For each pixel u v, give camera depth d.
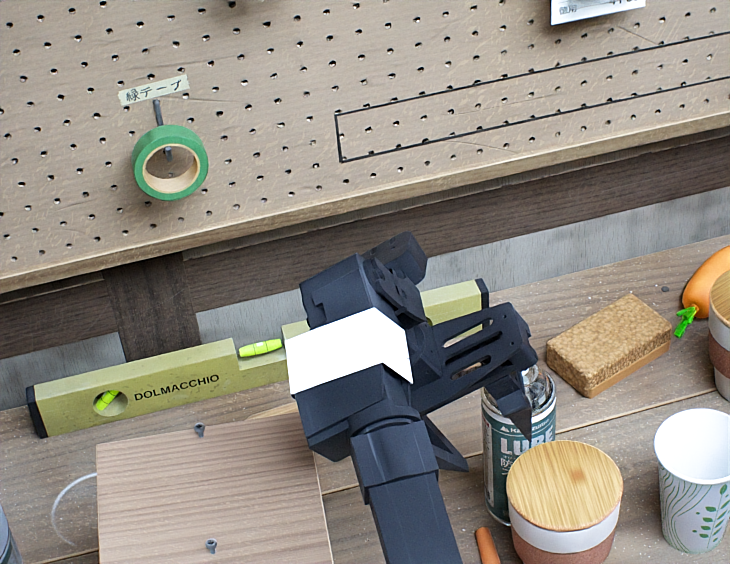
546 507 1.080
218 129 1.186
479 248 1.398
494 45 1.206
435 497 0.817
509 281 1.437
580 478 1.099
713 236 1.475
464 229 1.375
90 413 1.322
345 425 0.847
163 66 1.133
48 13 1.075
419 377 0.959
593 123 1.289
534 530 1.080
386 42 1.175
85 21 1.088
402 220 1.347
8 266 1.217
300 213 1.258
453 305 1.357
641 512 1.207
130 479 1.040
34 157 1.154
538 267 1.436
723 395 1.295
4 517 1.176
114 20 1.095
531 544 1.095
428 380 0.963
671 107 1.302
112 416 1.332
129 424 1.334
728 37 1.266
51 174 1.169
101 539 0.998
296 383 0.871
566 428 1.288
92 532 1.237
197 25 1.118
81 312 1.315
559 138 1.290
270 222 1.256
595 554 1.100
